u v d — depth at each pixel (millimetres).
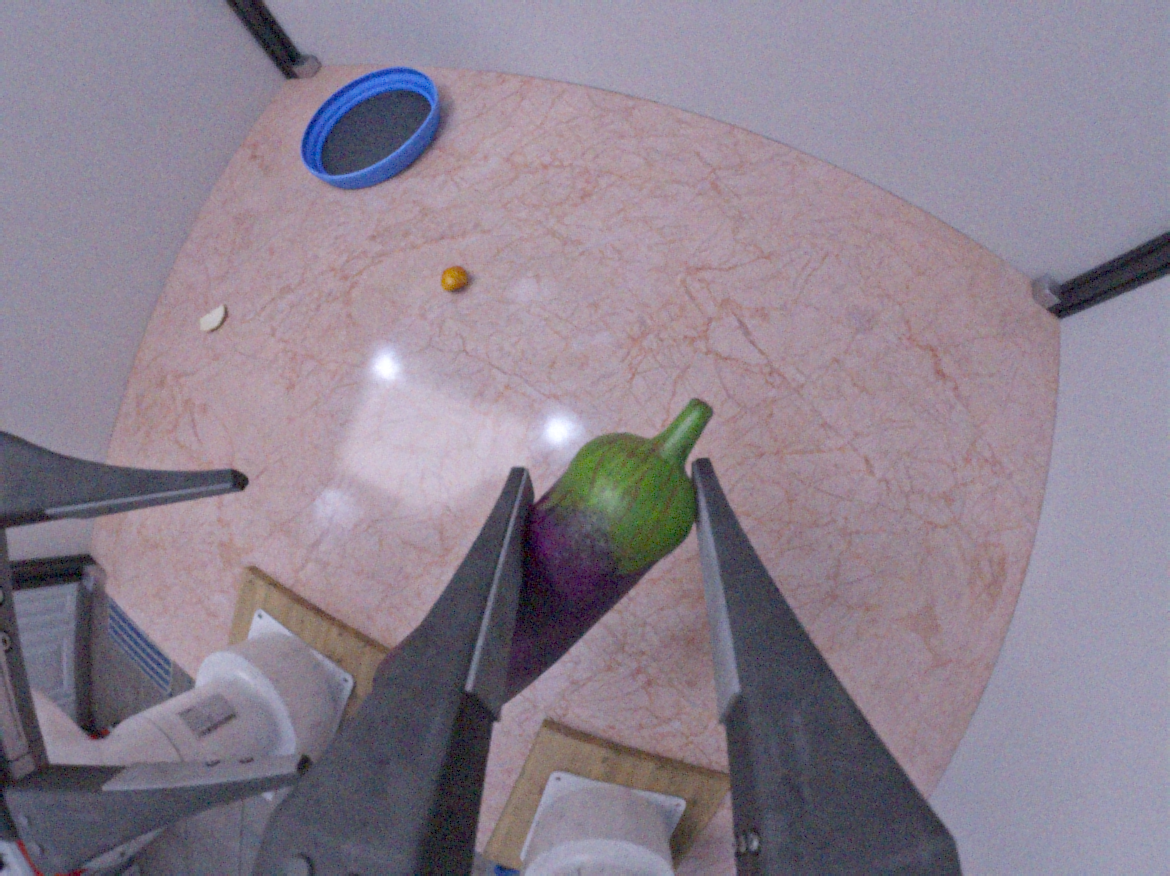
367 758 53
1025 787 211
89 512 76
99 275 336
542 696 357
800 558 357
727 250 391
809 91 319
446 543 377
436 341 398
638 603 362
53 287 279
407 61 439
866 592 349
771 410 372
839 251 385
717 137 406
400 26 377
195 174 411
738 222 393
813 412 370
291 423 399
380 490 386
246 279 424
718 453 371
